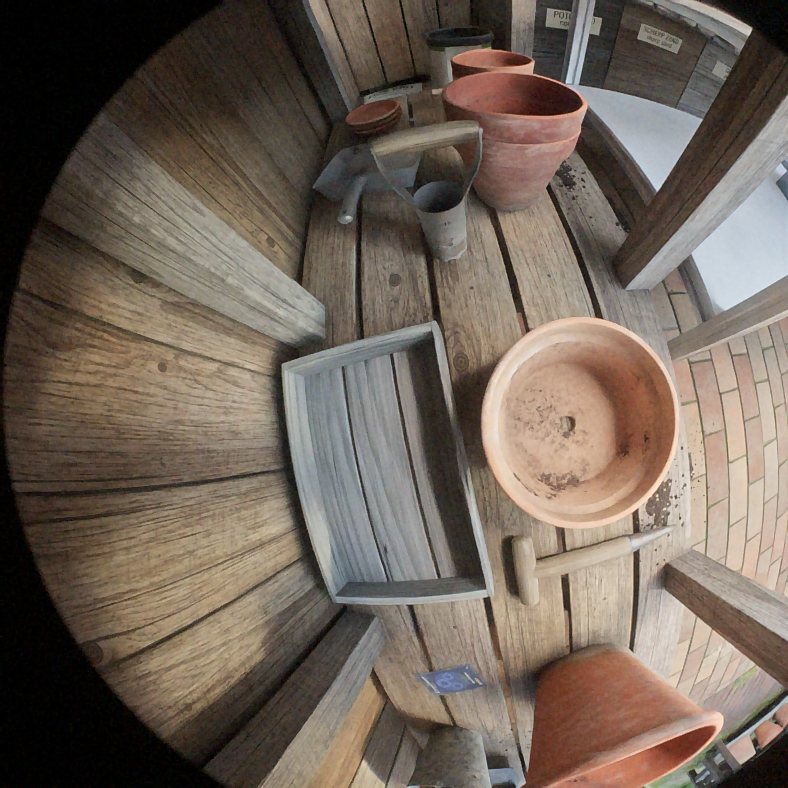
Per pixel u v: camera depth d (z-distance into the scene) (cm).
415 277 43.3
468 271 43.0
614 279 41.7
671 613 33.2
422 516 38.6
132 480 11.7
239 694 10.4
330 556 35.2
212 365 25.3
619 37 30.0
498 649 52.1
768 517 50.6
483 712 31.9
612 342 32.6
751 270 37.5
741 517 52.0
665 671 30.3
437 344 35.5
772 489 51.7
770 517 50.5
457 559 36.9
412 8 34.4
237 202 27.1
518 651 34.4
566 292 41.7
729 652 42.6
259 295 26.1
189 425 20.6
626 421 37.0
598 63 45.5
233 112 18.2
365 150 49.2
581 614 34.9
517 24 27.0
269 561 27.3
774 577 46.0
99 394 9.2
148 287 14.7
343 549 37.7
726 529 52.1
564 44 39.5
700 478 55.0
